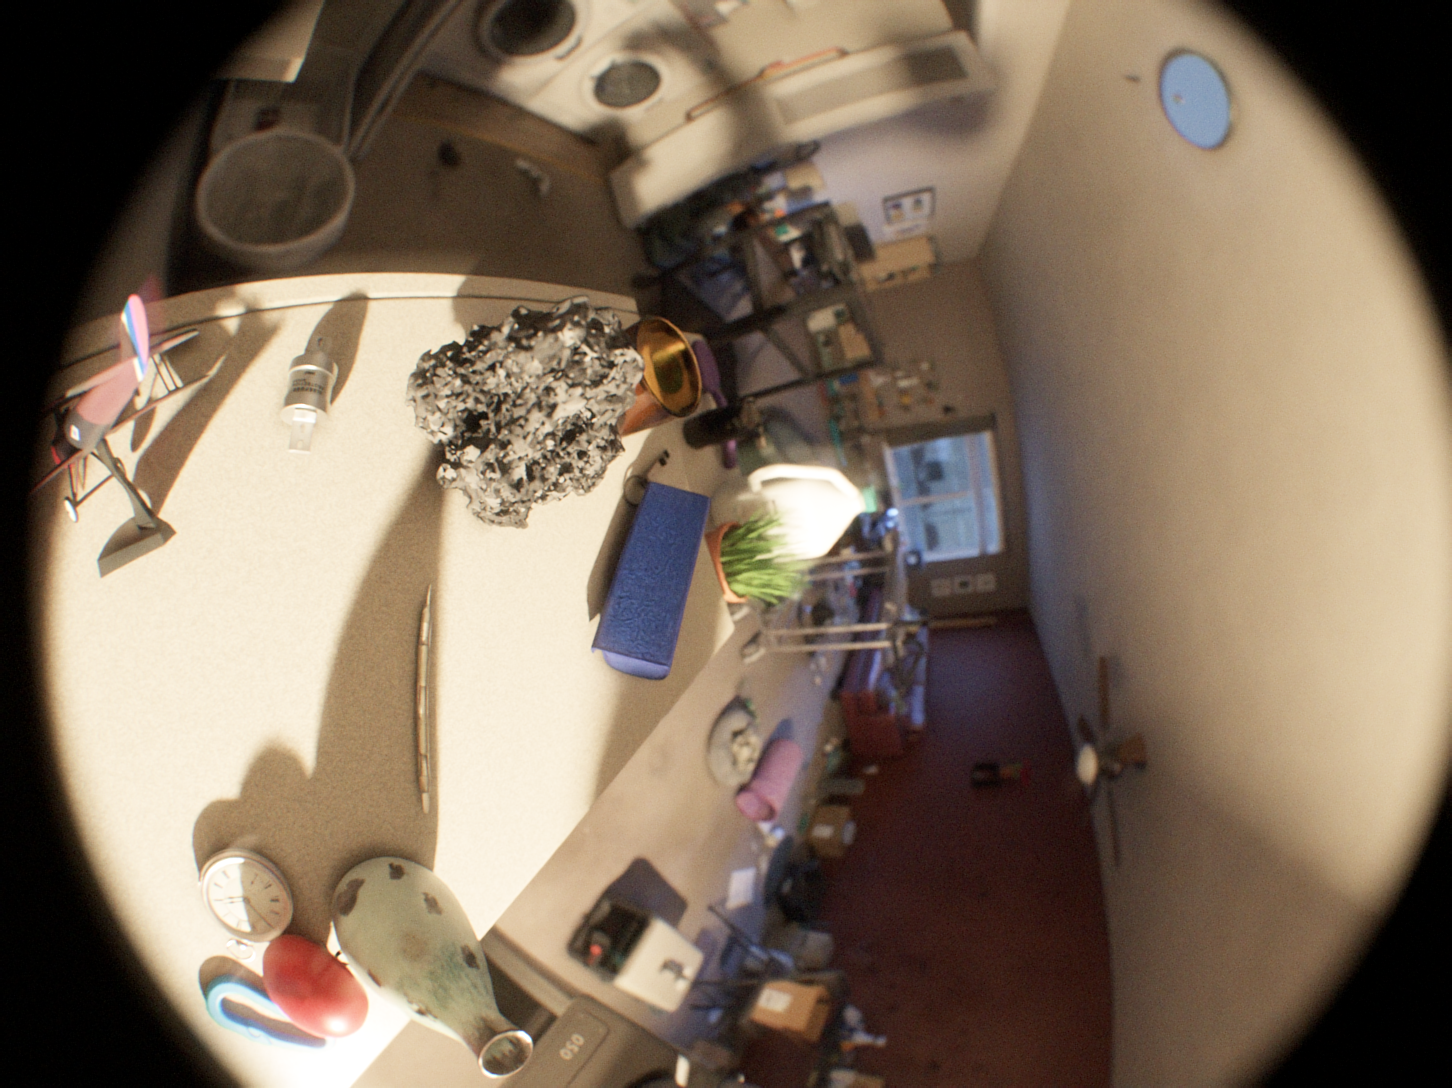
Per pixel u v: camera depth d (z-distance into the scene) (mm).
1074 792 2584
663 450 427
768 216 2072
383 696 162
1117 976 1071
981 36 653
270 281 91
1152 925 981
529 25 646
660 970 982
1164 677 1471
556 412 153
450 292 205
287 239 362
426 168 724
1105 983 1110
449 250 892
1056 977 1336
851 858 2889
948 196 2336
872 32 925
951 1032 1305
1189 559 1231
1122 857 1590
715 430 613
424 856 155
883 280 3936
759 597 2683
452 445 169
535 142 1121
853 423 5484
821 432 4649
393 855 139
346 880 99
